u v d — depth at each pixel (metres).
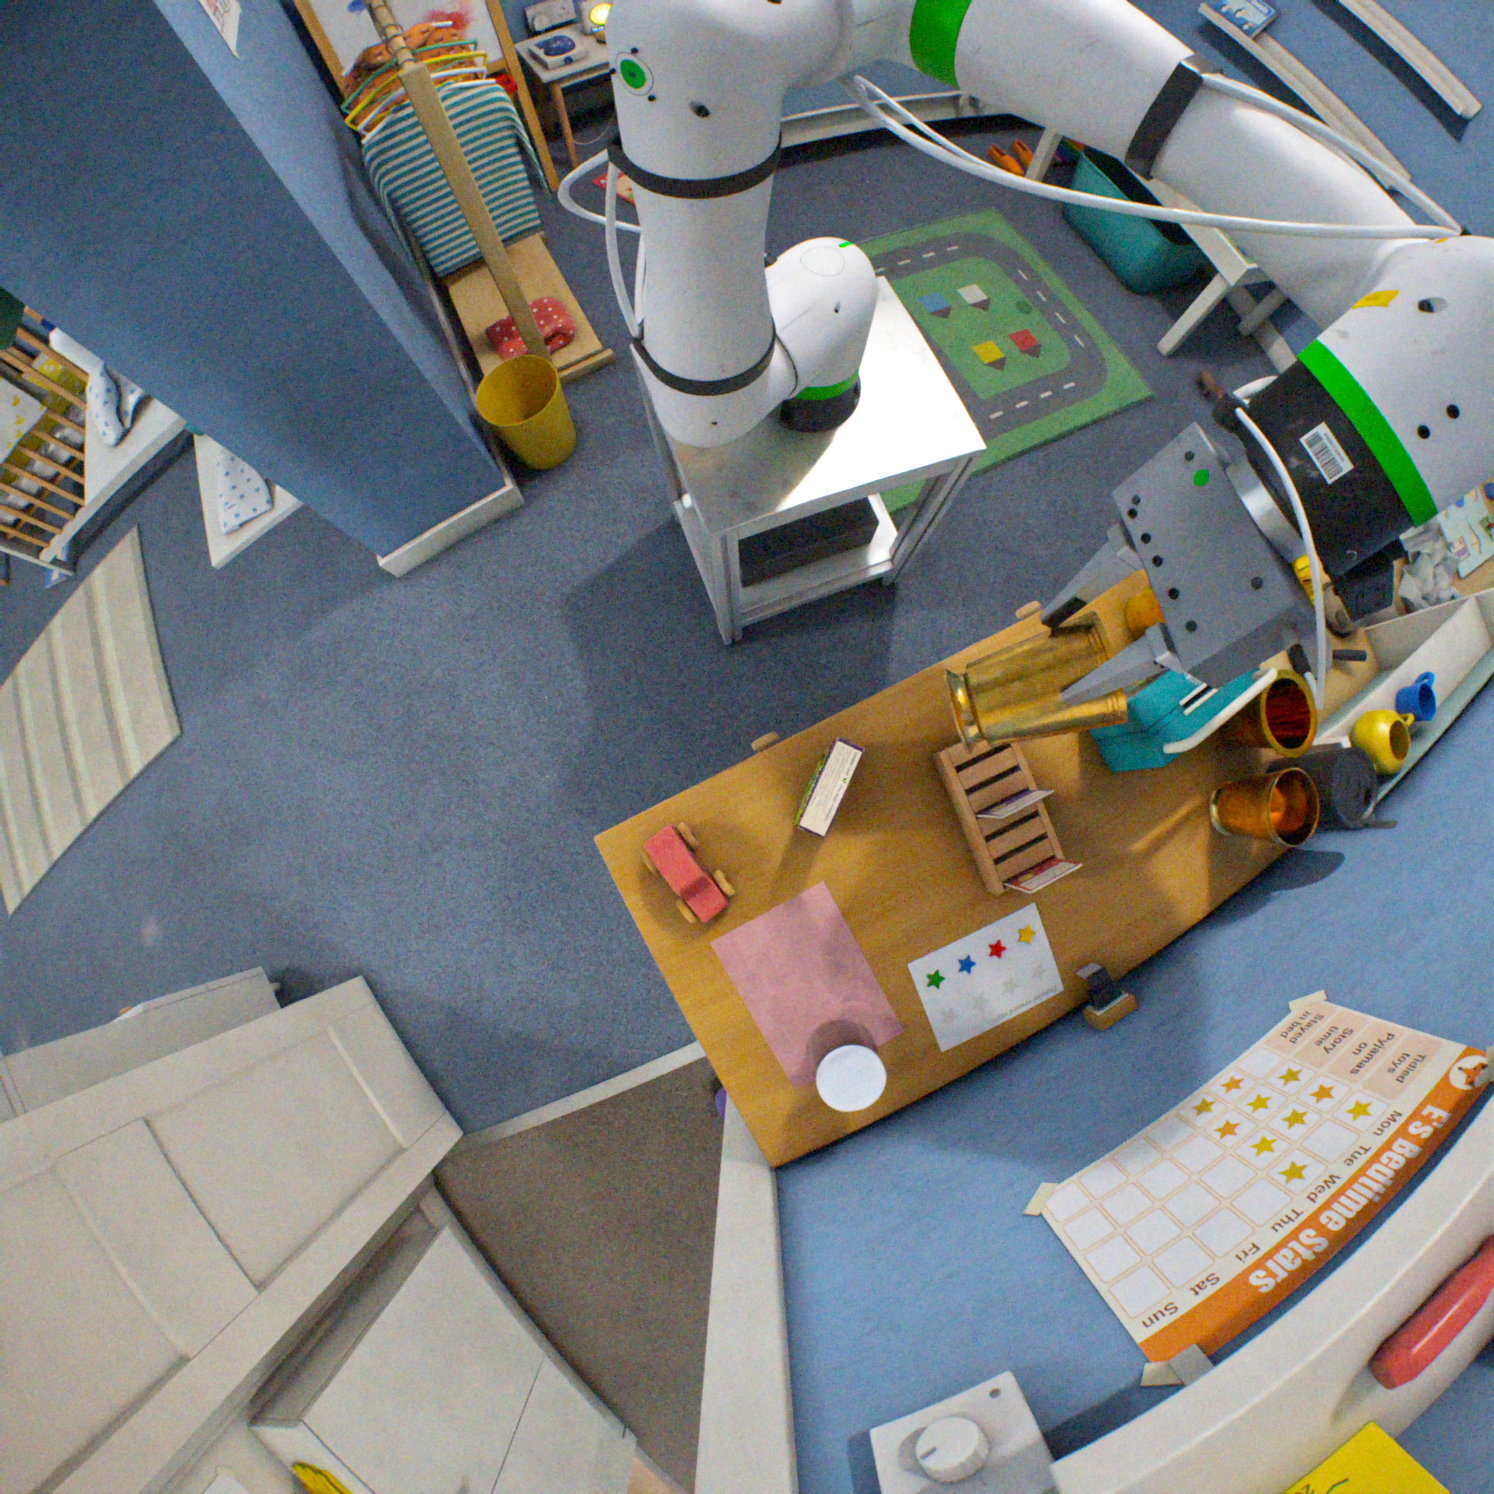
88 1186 0.466
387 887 1.406
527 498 1.461
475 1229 1.356
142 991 1.378
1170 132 0.218
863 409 0.836
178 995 1.016
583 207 1.520
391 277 0.945
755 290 0.451
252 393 0.728
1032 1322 0.299
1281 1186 0.278
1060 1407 0.226
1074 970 0.636
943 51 0.248
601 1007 1.395
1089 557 1.461
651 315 0.481
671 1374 1.332
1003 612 1.451
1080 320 1.500
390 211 0.814
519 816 1.418
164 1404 0.342
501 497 1.379
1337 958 0.436
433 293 1.401
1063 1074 0.556
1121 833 0.644
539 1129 1.376
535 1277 1.349
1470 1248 0.097
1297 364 0.210
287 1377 0.642
